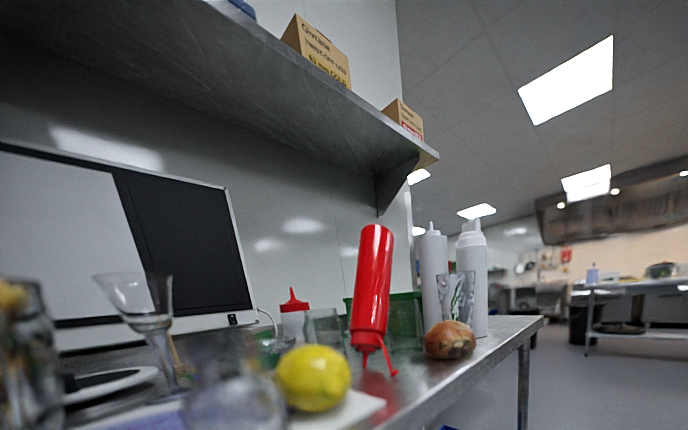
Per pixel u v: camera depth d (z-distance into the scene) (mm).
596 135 2506
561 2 1261
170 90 505
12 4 348
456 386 338
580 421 1669
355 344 392
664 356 2740
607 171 3410
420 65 1543
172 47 424
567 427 1616
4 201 343
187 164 559
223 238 541
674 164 3243
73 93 436
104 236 413
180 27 395
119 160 482
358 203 942
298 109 587
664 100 2074
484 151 2614
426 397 280
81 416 308
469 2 1222
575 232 4767
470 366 372
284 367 234
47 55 414
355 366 420
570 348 3368
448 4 1224
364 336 385
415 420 266
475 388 2355
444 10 1249
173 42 416
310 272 812
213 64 460
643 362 2621
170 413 254
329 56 565
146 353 512
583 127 2350
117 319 432
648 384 2112
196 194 500
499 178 3328
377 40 951
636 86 1887
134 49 421
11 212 348
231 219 551
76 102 439
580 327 3401
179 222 484
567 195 4043
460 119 2078
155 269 463
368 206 982
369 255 413
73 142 440
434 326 432
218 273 539
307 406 230
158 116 518
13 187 347
